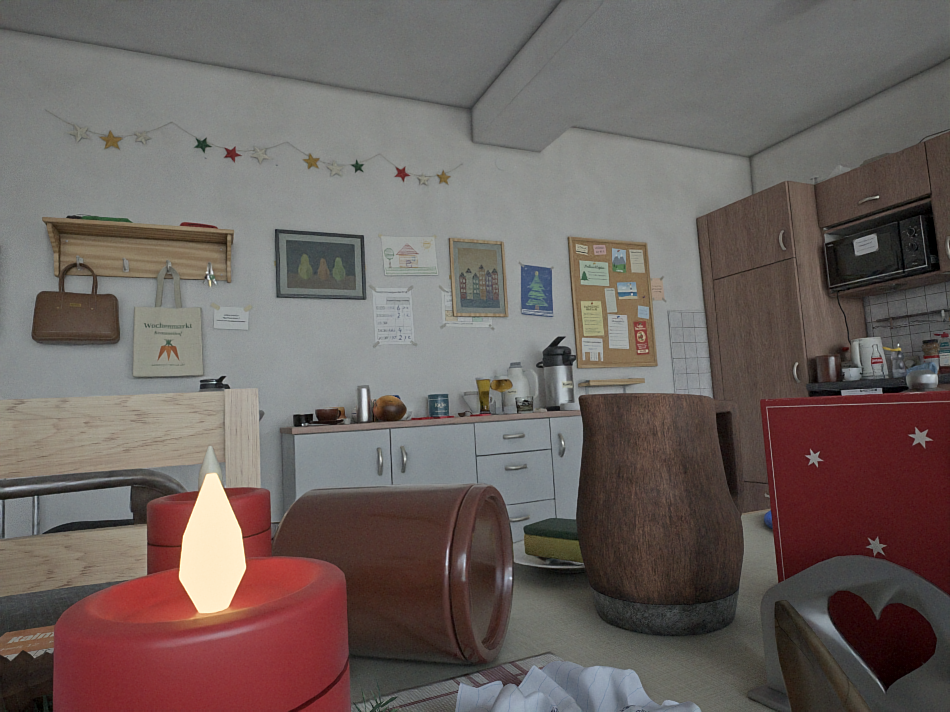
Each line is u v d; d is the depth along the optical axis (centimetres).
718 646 41.1
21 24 249.2
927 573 30.2
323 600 10.2
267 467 275.4
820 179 383.5
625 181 382.9
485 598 41.4
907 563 31.0
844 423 33.8
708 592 43.0
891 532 31.6
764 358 355.9
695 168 410.0
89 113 261.2
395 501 41.1
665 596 42.9
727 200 419.5
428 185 325.0
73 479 65.5
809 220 346.2
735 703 33.4
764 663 38.1
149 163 268.9
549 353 318.8
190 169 275.8
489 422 273.7
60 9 241.7
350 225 304.4
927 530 30.2
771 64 312.1
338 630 10.6
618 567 44.2
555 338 321.8
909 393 30.9
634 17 236.2
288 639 9.4
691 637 42.9
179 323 262.2
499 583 44.9
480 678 37.8
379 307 305.9
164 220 268.9
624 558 43.9
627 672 31.2
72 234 252.2
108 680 8.6
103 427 60.6
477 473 268.5
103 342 247.7
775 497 37.6
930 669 27.0
